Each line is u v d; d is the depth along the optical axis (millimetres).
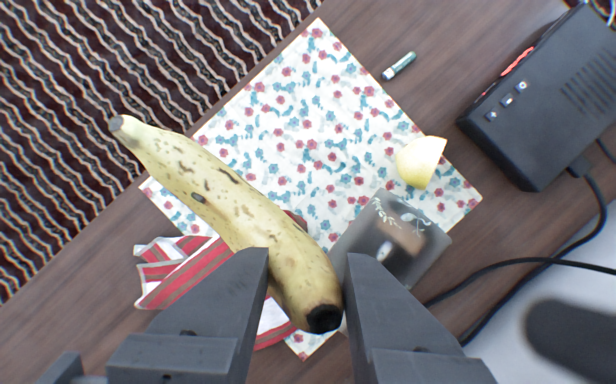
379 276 148
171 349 93
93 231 392
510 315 398
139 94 902
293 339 395
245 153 386
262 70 383
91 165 911
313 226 389
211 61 897
